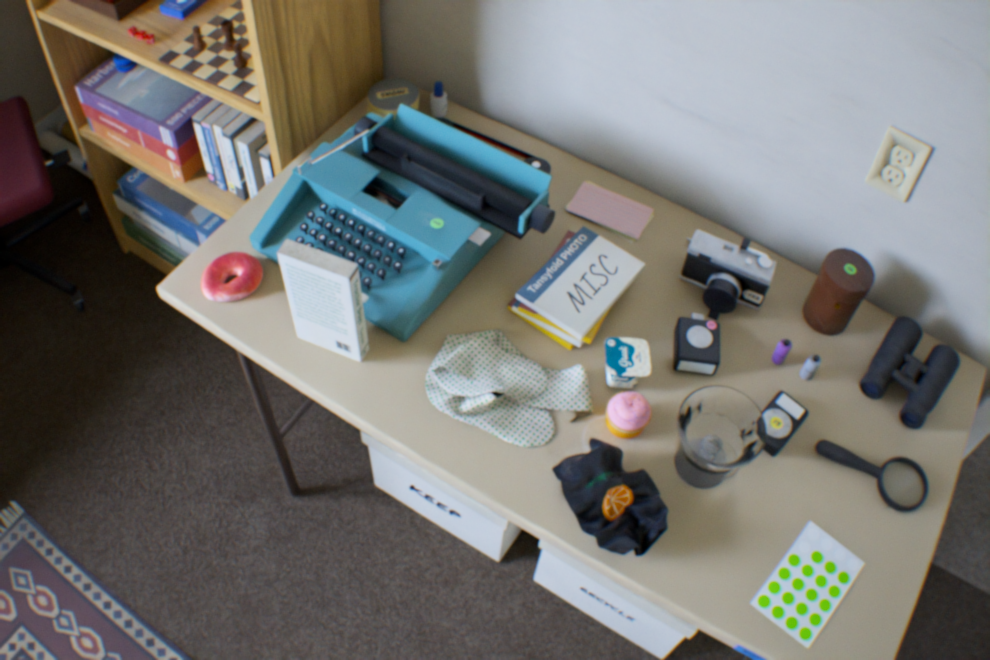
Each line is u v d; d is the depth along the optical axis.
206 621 1.682
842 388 1.169
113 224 2.208
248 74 1.453
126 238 2.232
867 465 1.075
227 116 1.653
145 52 1.521
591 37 1.285
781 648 0.940
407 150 1.300
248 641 1.658
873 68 1.018
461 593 1.730
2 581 1.702
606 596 1.567
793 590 0.985
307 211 1.329
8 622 1.643
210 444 1.944
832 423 1.134
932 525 1.027
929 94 0.986
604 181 1.422
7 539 1.768
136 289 2.225
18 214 1.852
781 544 1.026
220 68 1.467
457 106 1.540
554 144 1.502
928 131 1.024
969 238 1.087
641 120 1.343
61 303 2.197
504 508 1.071
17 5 2.239
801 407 1.125
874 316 1.248
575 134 1.454
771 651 0.939
